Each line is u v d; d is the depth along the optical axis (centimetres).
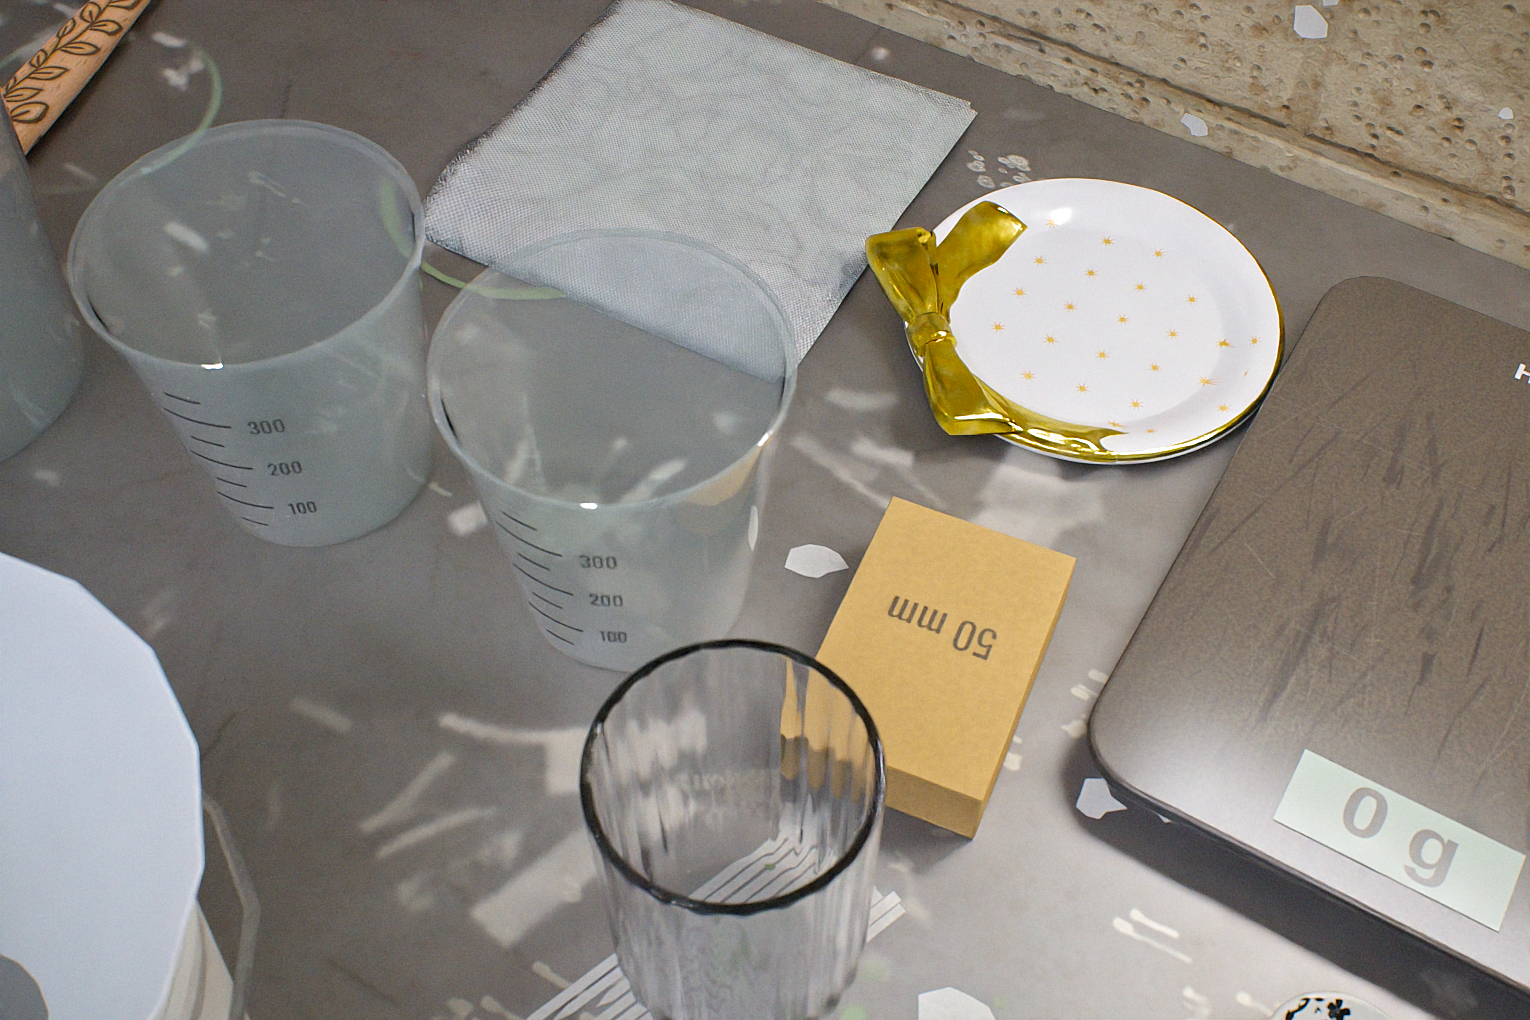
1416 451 51.1
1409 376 52.9
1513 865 43.1
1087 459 51.9
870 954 43.6
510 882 44.7
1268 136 60.3
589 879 44.8
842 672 45.8
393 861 45.1
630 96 62.7
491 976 43.2
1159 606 47.8
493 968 43.3
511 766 46.8
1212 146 61.9
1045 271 57.4
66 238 59.1
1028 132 62.3
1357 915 42.7
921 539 48.4
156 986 28.5
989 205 58.1
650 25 65.5
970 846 45.4
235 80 64.1
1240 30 57.8
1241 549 49.0
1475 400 52.3
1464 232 58.8
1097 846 45.4
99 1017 31.7
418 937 43.8
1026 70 64.1
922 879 44.8
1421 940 42.0
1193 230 57.7
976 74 64.3
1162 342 55.4
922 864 45.1
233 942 43.8
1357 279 55.4
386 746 47.2
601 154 60.9
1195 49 59.3
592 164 60.6
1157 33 59.7
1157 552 51.1
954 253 57.1
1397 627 47.4
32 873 35.6
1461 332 54.0
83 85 63.2
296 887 44.7
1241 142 61.1
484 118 62.8
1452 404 52.2
